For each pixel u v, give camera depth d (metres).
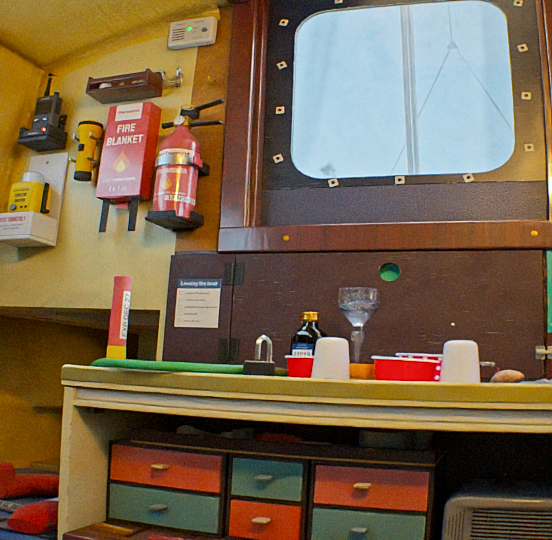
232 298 1.306
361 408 0.886
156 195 1.325
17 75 1.531
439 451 0.987
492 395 0.821
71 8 1.392
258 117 1.387
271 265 1.292
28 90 1.578
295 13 1.458
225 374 0.943
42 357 2.187
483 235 1.172
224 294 1.311
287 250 1.282
